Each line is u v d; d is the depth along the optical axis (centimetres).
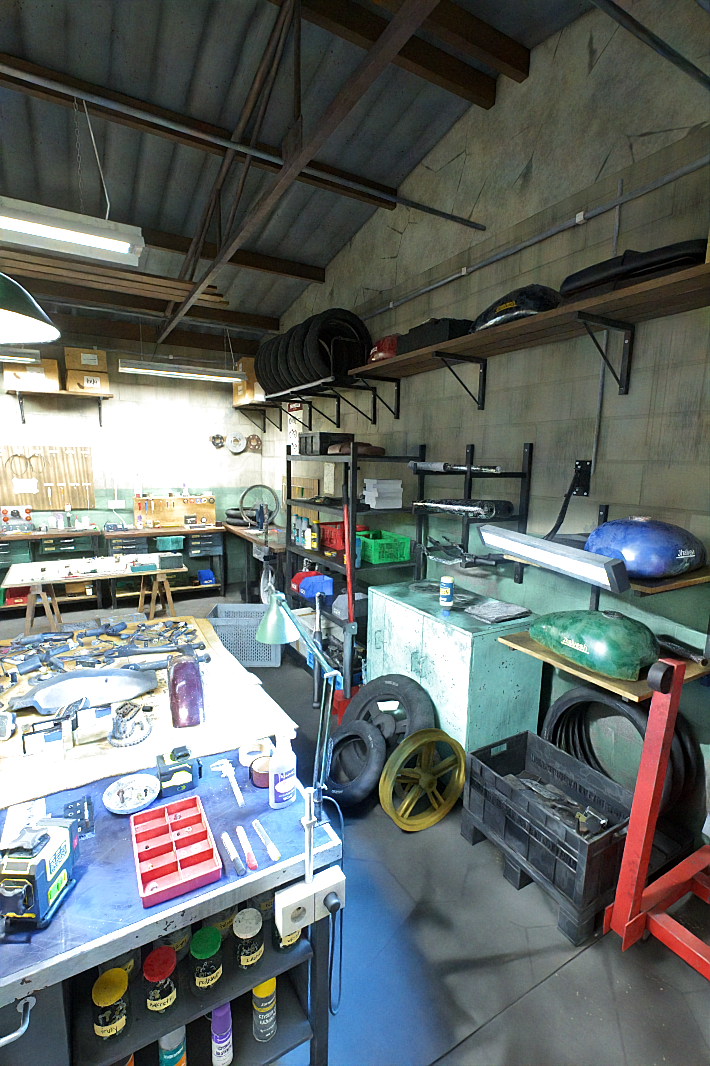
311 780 259.9
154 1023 111.0
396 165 345.3
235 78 271.7
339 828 226.5
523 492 273.9
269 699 199.0
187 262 415.1
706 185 190.7
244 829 129.6
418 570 345.3
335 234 417.7
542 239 254.9
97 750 161.0
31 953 96.5
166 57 256.0
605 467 234.3
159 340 558.8
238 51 253.5
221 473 632.3
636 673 175.3
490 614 244.9
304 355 385.6
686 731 204.3
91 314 538.2
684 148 196.5
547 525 265.4
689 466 202.5
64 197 353.1
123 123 278.4
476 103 279.4
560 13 233.1
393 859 209.4
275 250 441.4
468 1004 154.1
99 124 292.9
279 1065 137.8
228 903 111.6
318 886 119.3
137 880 113.5
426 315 341.5
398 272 369.4
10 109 279.3
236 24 240.0
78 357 505.4
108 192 354.9
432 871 203.7
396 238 368.8
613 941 175.2
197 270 465.8
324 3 225.4
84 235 190.9
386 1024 148.3
